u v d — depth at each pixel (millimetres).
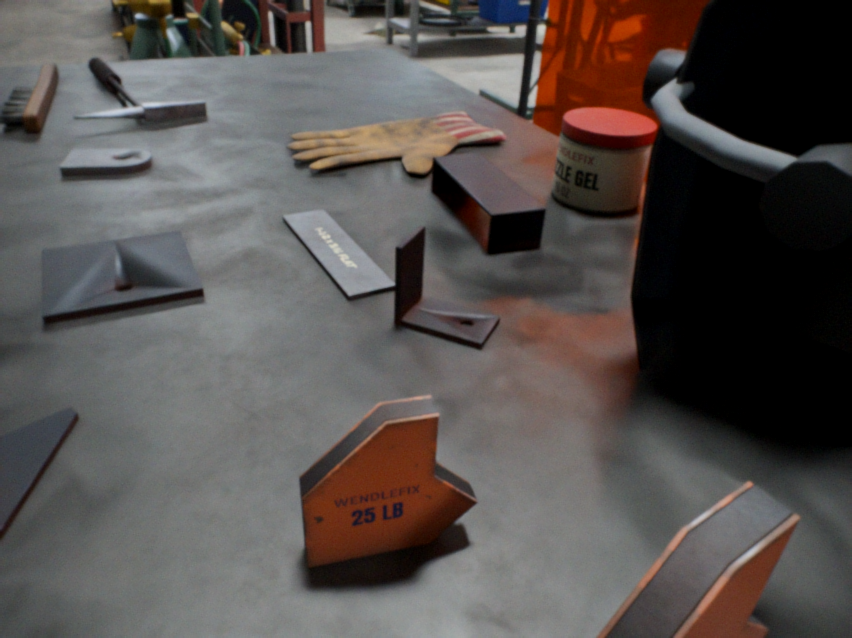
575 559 304
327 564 296
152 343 429
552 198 660
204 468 341
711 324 466
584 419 384
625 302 497
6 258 513
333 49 5340
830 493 345
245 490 329
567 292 506
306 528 278
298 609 277
